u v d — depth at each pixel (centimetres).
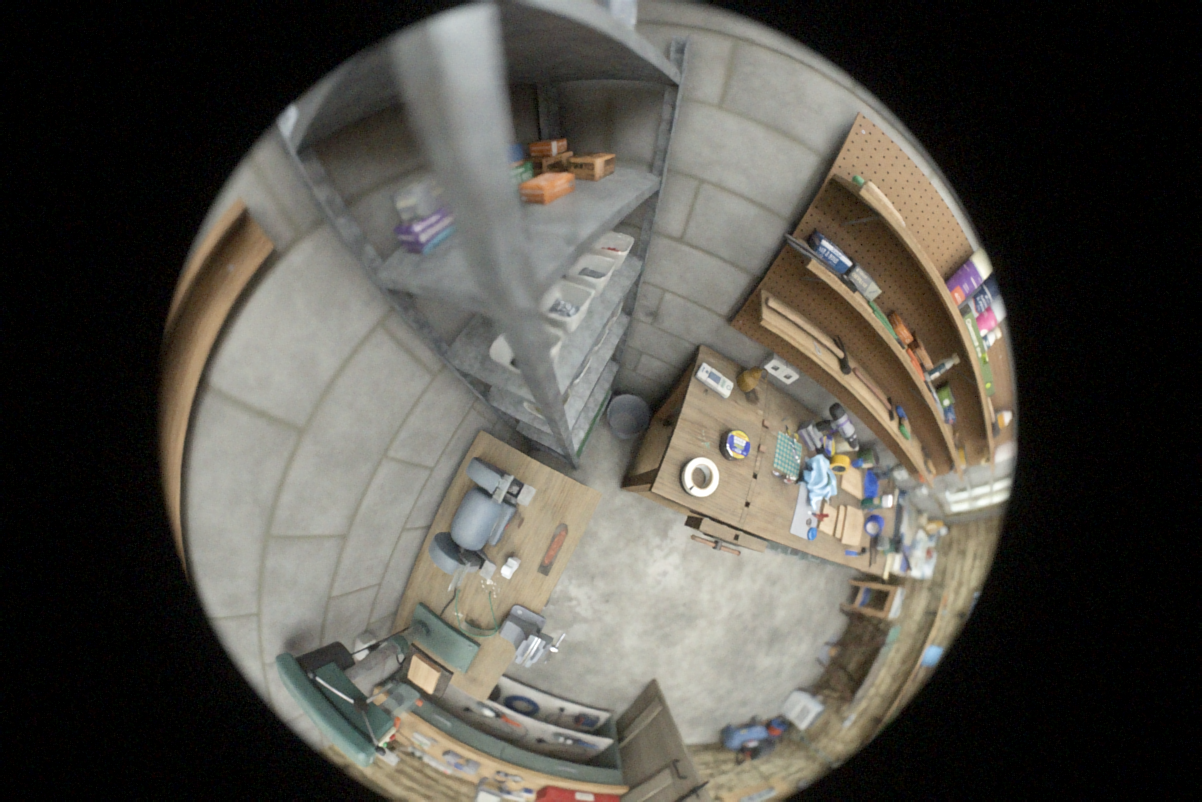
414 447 53.6
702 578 130.3
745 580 126.8
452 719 40.5
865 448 69.0
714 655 104.9
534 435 113.6
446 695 64.5
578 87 18.5
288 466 18.6
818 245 25.6
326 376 23.8
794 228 31.4
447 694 65.1
